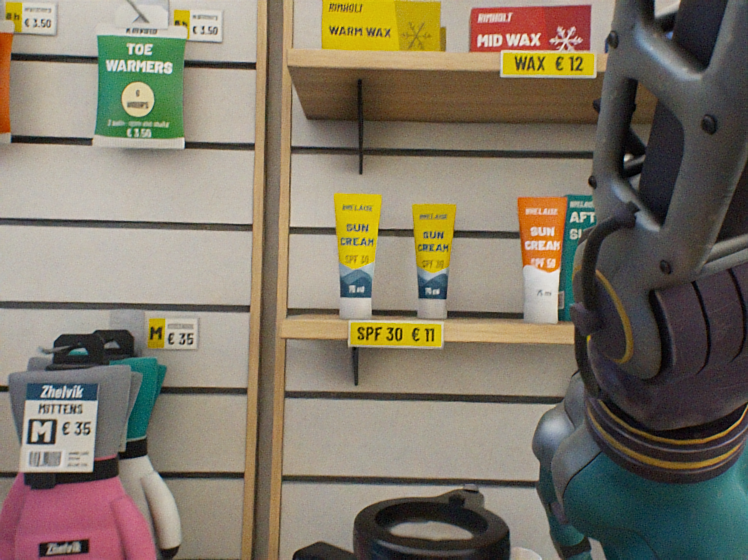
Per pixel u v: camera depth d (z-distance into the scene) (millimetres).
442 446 774
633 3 199
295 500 770
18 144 788
